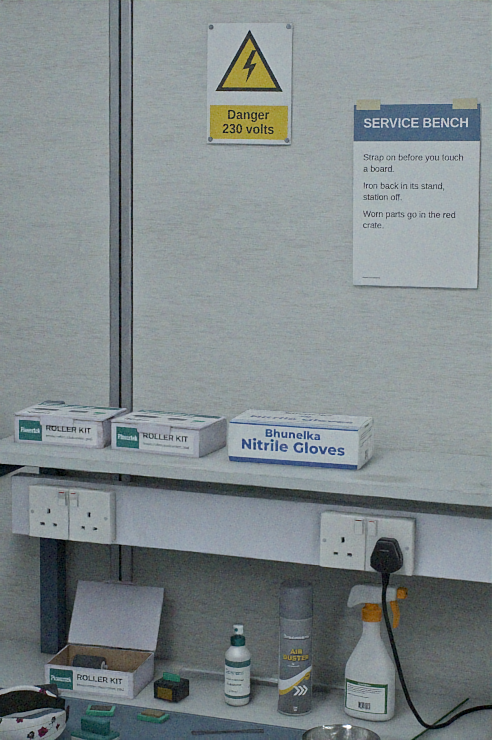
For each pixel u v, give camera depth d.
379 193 2.678
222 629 2.890
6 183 2.904
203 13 2.738
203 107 2.762
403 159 2.656
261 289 2.775
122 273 2.851
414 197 2.659
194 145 2.777
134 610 2.847
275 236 2.753
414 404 2.715
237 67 2.726
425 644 2.769
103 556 2.947
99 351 2.891
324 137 2.700
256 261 2.770
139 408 2.882
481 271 2.646
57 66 2.839
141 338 2.861
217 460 2.604
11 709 2.617
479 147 2.613
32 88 2.861
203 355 2.827
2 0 2.856
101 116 2.826
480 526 2.456
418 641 2.773
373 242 2.693
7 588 3.022
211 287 2.804
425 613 2.761
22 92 2.868
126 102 2.802
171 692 2.697
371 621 2.615
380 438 2.743
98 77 2.817
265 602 2.855
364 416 2.644
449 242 2.651
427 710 2.682
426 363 2.698
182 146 2.785
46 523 2.665
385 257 2.690
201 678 2.822
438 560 2.485
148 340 2.857
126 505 2.646
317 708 2.685
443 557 2.482
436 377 2.696
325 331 2.748
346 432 2.536
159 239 2.823
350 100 2.677
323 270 2.734
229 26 2.720
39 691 2.620
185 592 2.904
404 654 2.784
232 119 2.742
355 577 2.793
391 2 2.632
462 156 2.624
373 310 2.715
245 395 2.812
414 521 2.478
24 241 2.909
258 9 2.706
